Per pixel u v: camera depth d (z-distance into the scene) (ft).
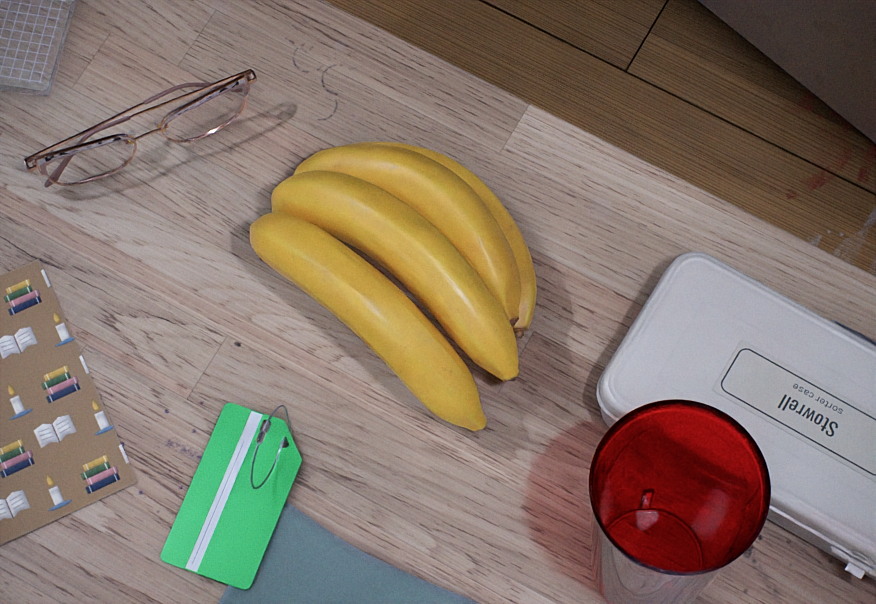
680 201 3.865
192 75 3.972
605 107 7.142
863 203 6.999
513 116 3.934
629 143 7.090
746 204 7.001
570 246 3.832
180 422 3.711
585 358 3.750
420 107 3.942
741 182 7.032
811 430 3.512
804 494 3.469
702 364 3.559
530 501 3.651
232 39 4.001
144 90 3.961
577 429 3.700
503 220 3.742
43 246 3.841
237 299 3.799
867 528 3.447
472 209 3.618
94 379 3.743
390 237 3.527
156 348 3.764
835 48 6.659
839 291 3.795
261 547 3.604
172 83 3.966
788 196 7.011
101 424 3.707
